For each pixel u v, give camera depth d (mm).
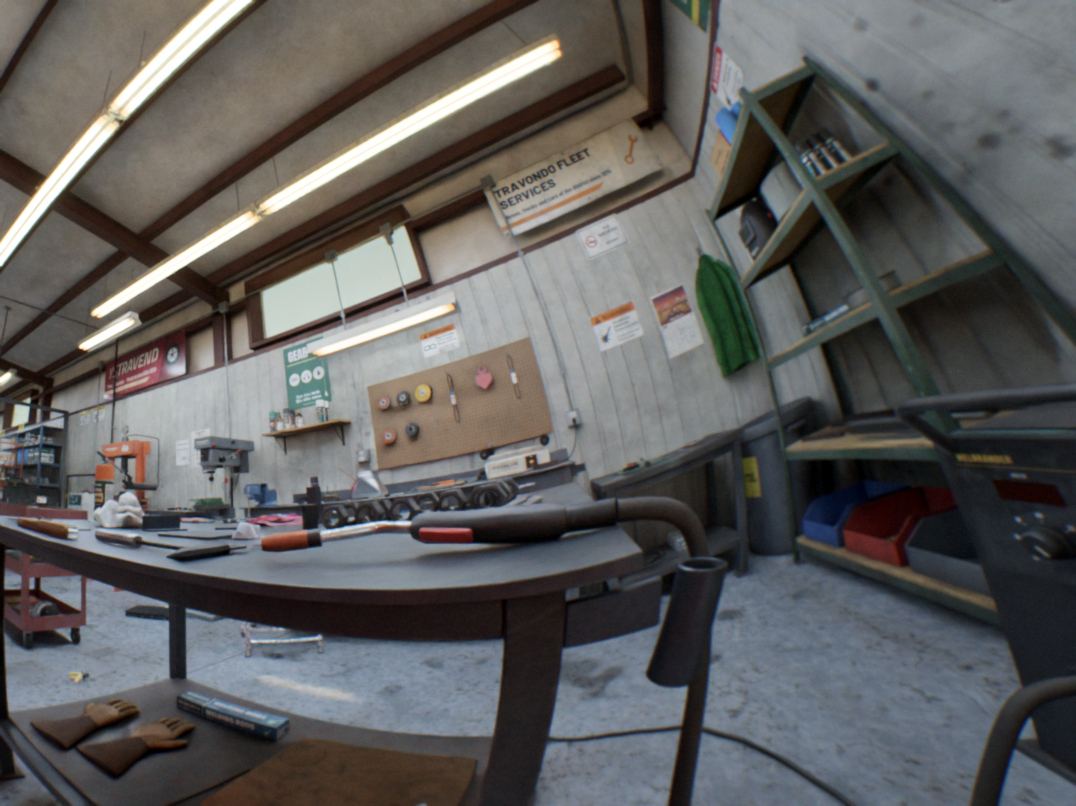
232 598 390
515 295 2349
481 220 2821
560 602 171
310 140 3091
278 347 3868
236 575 354
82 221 3725
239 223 3148
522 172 2447
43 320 5918
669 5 778
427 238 3182
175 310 5576
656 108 1520
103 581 561
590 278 1939
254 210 3053
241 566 405
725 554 613
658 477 1015
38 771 520
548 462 1523
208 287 4741
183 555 451
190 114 3005
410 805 299
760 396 736
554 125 2399
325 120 2791
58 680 1429
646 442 1405
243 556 481
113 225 4003
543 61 1576
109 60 2635
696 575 87
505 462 1791
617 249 1802
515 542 267
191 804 445
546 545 231
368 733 652
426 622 244
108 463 4656
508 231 2475
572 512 232
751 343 832
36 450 6373
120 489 5056
